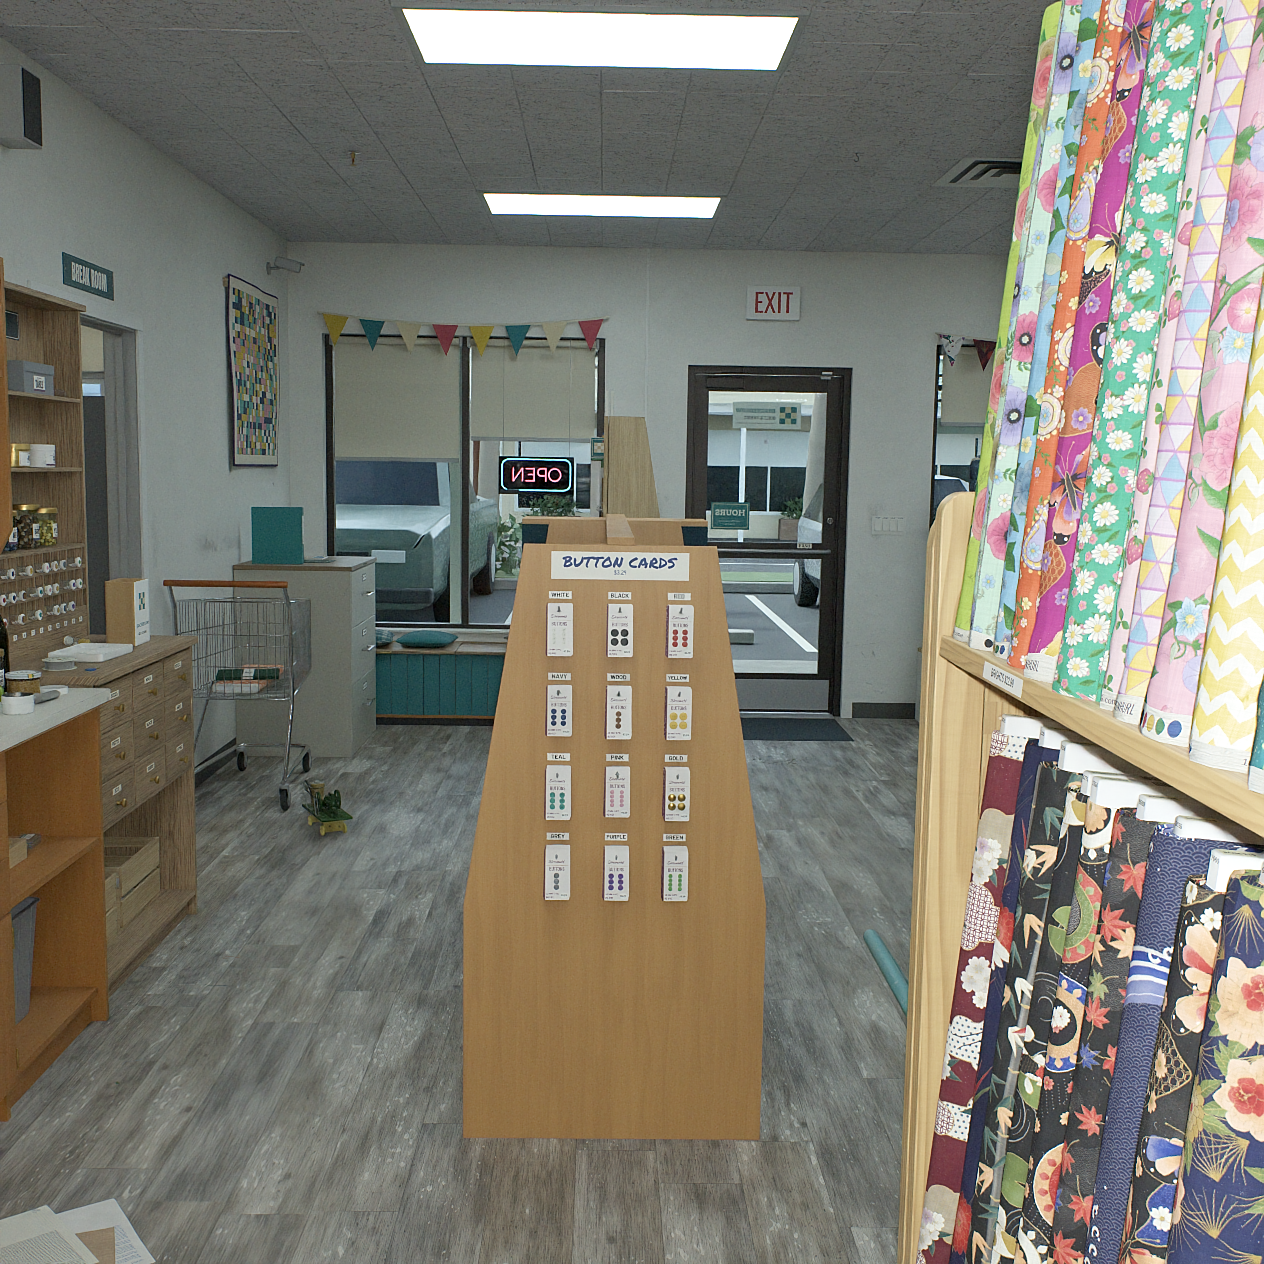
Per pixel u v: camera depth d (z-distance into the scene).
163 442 6.000
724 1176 3.026
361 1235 2.772
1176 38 0.931
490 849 3.101
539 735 3.072
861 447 8.465
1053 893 1.156
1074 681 0.983
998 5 3.895
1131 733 0.862
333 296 8.311
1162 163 0.938
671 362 8.387
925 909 1.384
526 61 4.478
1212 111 0.853
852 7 3.931
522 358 8.443
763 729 8.217
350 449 8.487
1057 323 1.106
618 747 3.078
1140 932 0.985
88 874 3.760
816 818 6.151
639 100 4.964
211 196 6.676
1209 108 0.887
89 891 3.766
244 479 7.361
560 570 3.028
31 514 4.414
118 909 4.272
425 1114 3.292
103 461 6.047
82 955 3.786
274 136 5.601
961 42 4.234
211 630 6.778
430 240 8.147
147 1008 3.902
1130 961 1.029
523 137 5.549
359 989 4.068
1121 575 0.964
